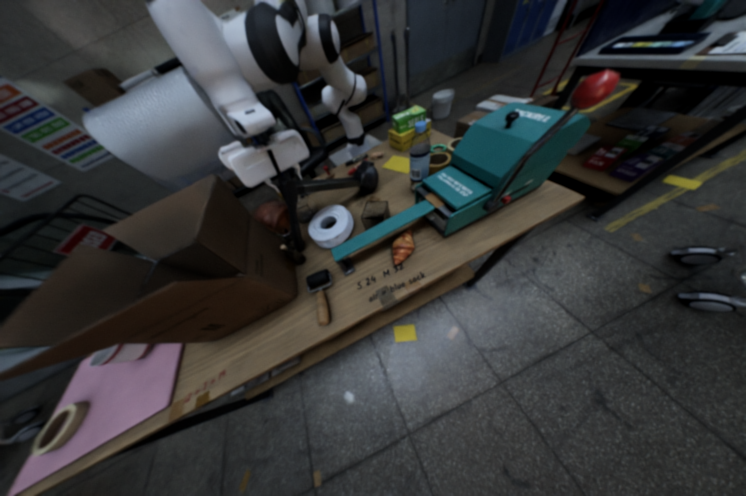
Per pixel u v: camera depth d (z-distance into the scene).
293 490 0.856
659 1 0.846
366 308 0.425
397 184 0.656
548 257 1.116
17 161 1.997
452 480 0.743
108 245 1.657
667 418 0.684
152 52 1.835
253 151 0.372
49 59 1.647
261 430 1.028
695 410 0.676
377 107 2.705
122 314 0.224
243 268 0.337
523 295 1.040
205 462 1.018
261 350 0.440
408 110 0.721
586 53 0.895
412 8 2.378
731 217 0.972
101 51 1.720
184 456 1.063
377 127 2.920
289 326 0.455
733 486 0.581
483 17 2.768
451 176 0.436
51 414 1.511
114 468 1.135
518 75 2.566
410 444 0.834
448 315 1.091
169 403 0.424
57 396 1.605
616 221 1.122
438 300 1.155
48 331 0.281
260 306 0.445
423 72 3.007
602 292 0.947
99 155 2.210
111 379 0.507
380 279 0.458
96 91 1.642
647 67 0.745
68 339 0.215
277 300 0.457
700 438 0.642
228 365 0.442
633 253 1.005
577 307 0.942
